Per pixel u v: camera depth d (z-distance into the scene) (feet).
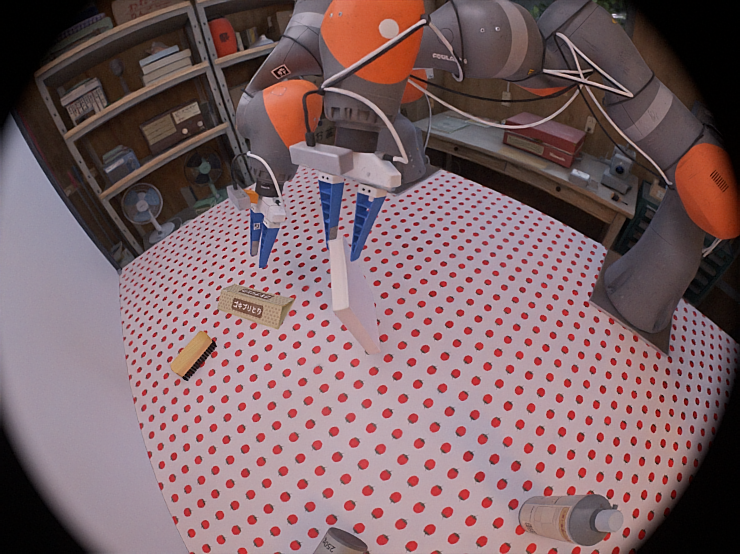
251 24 4.614
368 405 1.604
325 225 1.427
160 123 4.169
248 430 1.550
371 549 1.023
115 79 3.435
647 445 0.999
